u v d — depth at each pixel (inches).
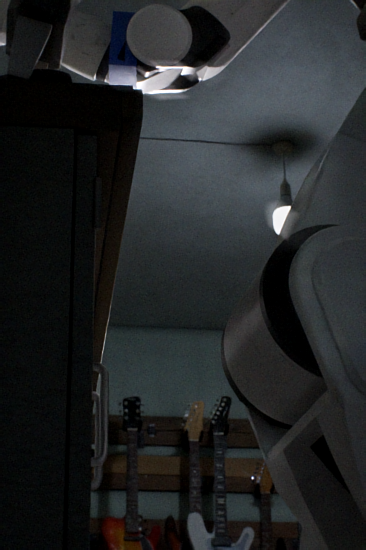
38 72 48.26
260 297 43.16
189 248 229.57
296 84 186.47
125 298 246.81
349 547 44.12
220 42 63.12
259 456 248.79
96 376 67.38
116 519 227.71
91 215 44.73
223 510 230.00
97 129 46.21
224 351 46.68
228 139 198.94
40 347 42.20
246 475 245.95
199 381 254.36
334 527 44.31
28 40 48.12
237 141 199.46
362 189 46.29
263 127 196.13
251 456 248.61
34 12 48.52
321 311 41.74
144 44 62.19
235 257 232.71
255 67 182.79
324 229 43.25
